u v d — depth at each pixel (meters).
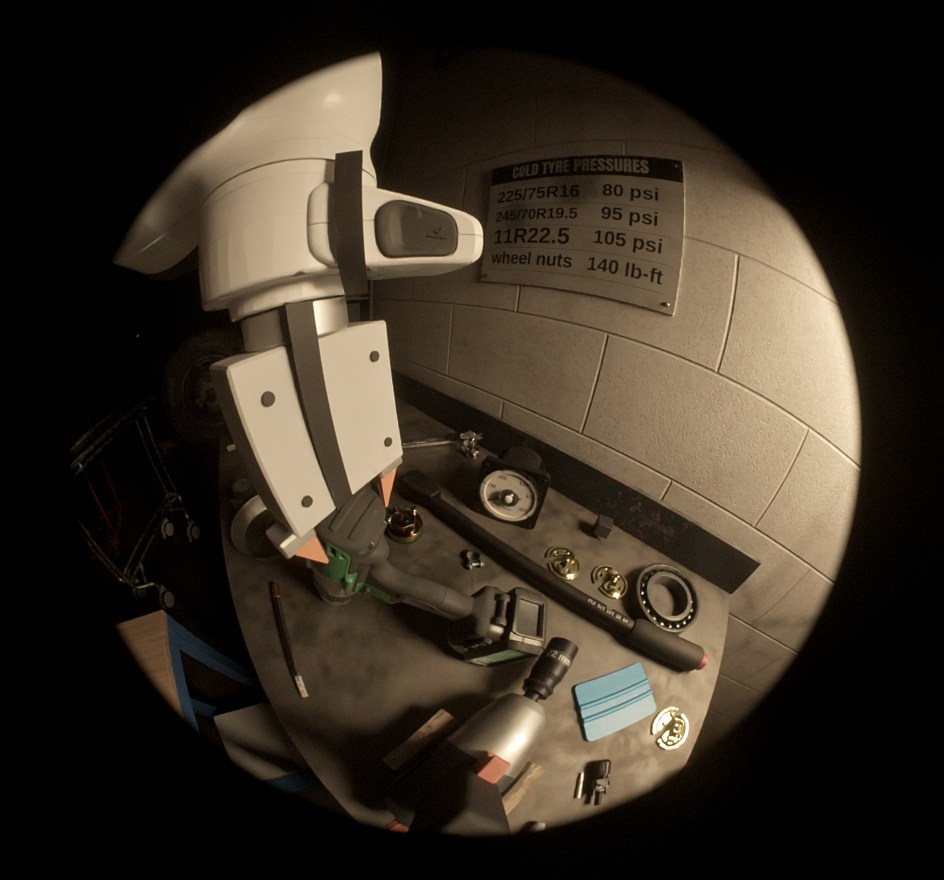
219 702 0.379
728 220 0.165
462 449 0.633
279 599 0.252
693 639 0.220
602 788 0.072
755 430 0.249
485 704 0.191
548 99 0.220
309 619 0.249
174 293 5.656
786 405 0.195
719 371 0.278
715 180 0.139
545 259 0.427
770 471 0.234
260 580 0.273
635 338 0.370
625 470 0.452
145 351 5.241
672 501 0.390
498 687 0.209
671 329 0.319
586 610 0.278
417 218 0.075
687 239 0.235
